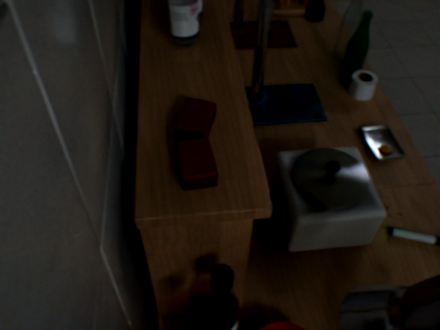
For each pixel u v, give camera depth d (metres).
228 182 0.542
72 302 0.294
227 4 1.492
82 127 0.359
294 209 0.760
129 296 0.563
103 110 0.465
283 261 0.823
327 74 1.233
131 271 0.598
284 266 0.816
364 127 1.067
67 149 0.307
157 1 0.850
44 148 0.256
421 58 2.832
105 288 0.411
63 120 0.302
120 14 0.673
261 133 1.061
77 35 0.365
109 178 0.473
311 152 0.834
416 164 1.004
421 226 0.886
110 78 0.527
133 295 0.602
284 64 1.261
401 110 2.469
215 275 0.550
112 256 0.459
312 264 0.820
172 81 0.678
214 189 0.534
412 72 2.724
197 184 0.524
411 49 2.901
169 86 0.670
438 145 2.283
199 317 0.513
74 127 0.332
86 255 0.343
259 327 0.736
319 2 0.913
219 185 0.538
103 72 0.482
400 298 0.480
